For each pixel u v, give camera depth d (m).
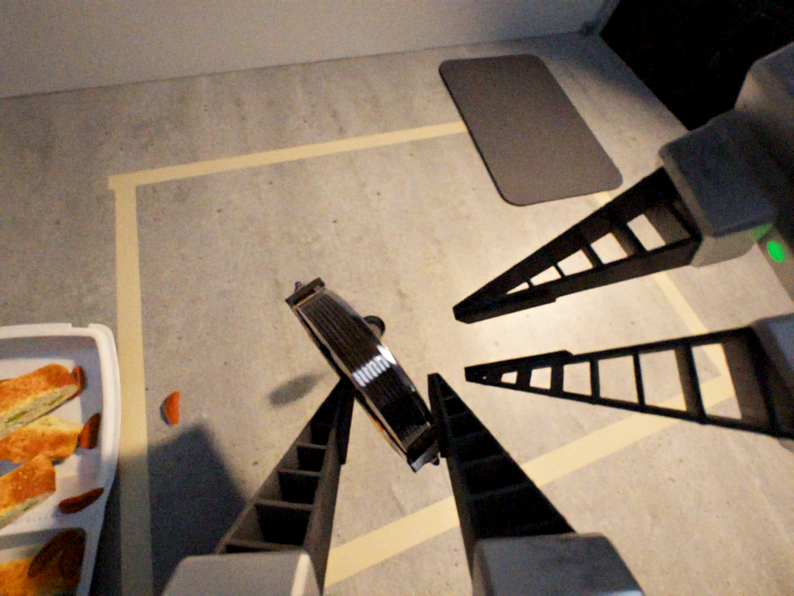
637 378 0.071
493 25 0.525
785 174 0.065
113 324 0.303
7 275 0.312
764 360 0.061
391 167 0.414
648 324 0.356
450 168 0.423
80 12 0.355
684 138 0.072
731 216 0.064
